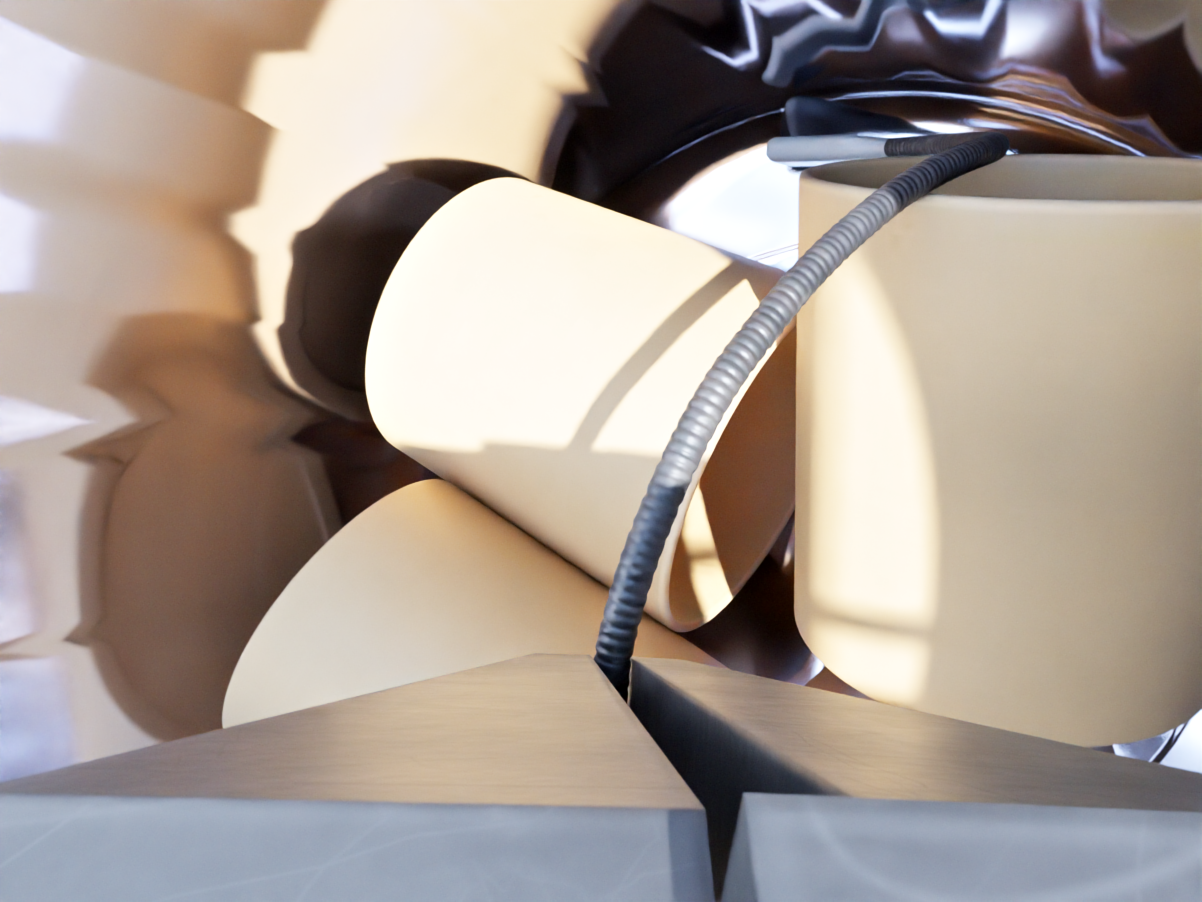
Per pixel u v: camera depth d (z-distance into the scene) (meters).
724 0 0.197
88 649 0.204
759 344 0.116
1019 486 0.144
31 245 0.173
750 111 0.248
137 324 0.197
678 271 0.201
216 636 0.229
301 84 0.184
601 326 0.195
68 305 0.184
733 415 0.258
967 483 0.147
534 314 0.201
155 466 0.212
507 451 0.205
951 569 0.153
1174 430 0.138
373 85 0.193
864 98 0.239
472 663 0.185
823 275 0.122
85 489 0.200
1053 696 0.155
